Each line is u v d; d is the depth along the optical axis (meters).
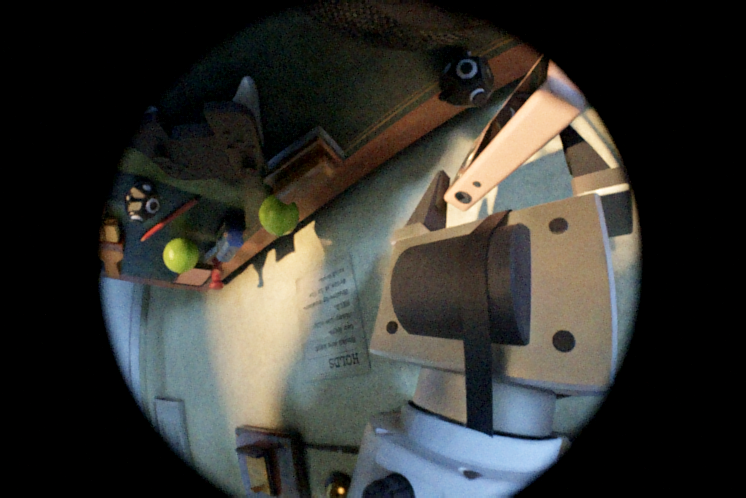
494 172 0.120
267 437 0.358
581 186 0.080
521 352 0.067
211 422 0.536
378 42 0.122
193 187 0.281
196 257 0.367
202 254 0.433
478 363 0.066
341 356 0.324
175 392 0.750
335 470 0.295
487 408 0.063
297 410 0.358
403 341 0.101
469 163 0.138
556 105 0.076
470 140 0.272
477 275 0.068
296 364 0.379
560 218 0.073
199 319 0.683
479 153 0.125
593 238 0.064
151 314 1.219
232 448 0.459
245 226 0.363
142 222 0.244
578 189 0.081
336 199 0.397
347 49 0.179
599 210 0.065
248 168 0.230
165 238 0.360
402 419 0.085
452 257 0.078
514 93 0.121
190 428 0.626
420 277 0.085
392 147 0.293
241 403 0.461
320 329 0.358
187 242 0.357
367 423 0.085
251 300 0.503
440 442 0.066
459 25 0.096
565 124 0.080
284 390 0.385
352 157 0.296
